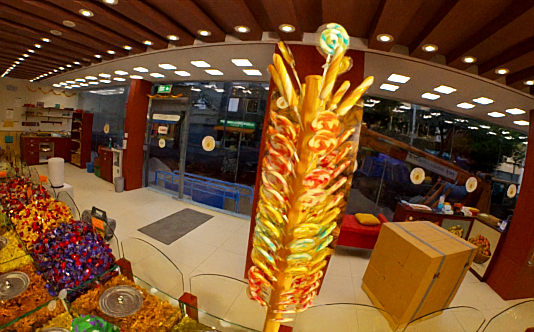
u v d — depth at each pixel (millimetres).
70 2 863
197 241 2703
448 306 1333
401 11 914
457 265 1245
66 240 608
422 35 1138
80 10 995
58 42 1471
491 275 1630
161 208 3559
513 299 1199
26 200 774
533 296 1090
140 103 3998
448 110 2750
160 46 1972
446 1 741
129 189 4038
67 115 4956
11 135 3238
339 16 1166
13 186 885
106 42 1831
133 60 2591
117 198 3470
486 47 864
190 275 1932
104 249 711
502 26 622
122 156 3933
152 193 4236
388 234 1801
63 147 4709
